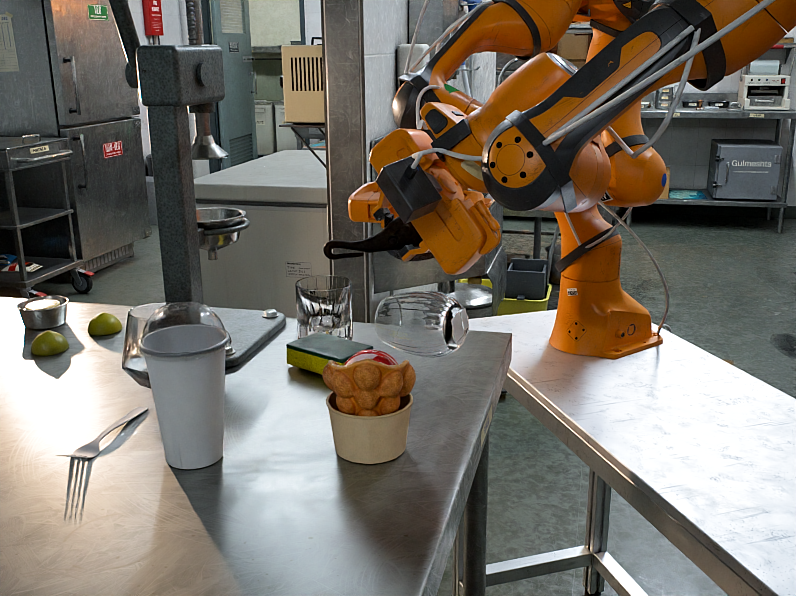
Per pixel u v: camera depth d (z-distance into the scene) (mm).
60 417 990
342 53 2310
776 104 5961
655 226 6230
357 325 1306
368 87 2367
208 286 3061
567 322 1568
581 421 1284
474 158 944
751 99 5992
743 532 988
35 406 1022
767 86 6016
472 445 911
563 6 1333
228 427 960
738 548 957
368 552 720
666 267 5085
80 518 776
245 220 1233
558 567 1984
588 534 2013
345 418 856
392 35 2591
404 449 896
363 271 2481
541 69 924
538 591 2082
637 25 806
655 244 5671
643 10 1399
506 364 1207
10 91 4556
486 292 3116
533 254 5033
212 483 837
